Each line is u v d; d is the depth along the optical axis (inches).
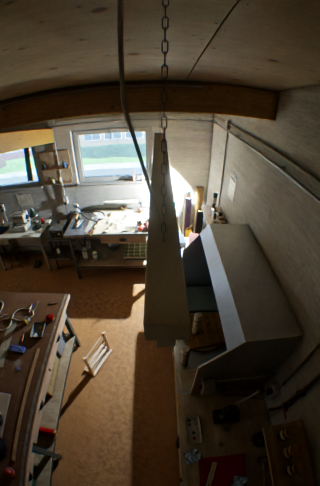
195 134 122.34
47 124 113.18
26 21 12.01
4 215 147.12
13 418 51.92
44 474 54.78
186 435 53.14
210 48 24.84
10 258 152.15
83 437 76.78
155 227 21.86
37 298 89.78
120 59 10.09
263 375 55.09
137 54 27.99
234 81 43.96
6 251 164.85
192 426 55.01
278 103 49.85
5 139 73.98
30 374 63.99
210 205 137.47
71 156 126.47
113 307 132.19
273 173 57.90
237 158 85.62
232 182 93.19
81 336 116.08
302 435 37.08
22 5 8.79
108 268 157.97
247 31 17.80
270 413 55.27
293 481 29.14
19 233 137.65
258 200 69.08
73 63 28.98
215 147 118.49
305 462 32.03
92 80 42.78
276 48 21.16
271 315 49.15
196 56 28.88
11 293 91.00
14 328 77.35
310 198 42.59
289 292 51.89
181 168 134.85
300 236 47.16
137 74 40.66
